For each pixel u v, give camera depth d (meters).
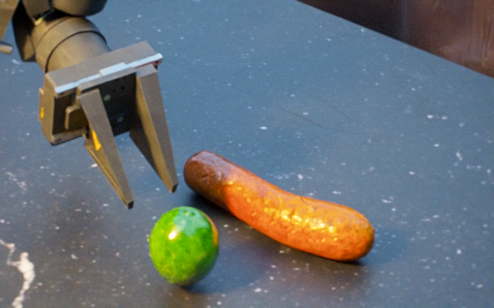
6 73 1.447
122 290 1.151
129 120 1.194
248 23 1.531
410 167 1.295
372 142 1.331
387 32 2.034
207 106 1.388
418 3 1.906
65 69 1.149
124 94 1.165
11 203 1.254
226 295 1.144
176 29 1.522
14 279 1.164
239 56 1.471
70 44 1.179
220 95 1.406
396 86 1.417
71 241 1.207
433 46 1.914
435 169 1.292
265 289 1.150
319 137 1.339
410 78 1.430
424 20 1.908
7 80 1.435
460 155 1.311
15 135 1.348
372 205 1.246
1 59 1.472
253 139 1.338
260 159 1.309
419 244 1.198
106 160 1.164
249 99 1.399
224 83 1.425
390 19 2.019
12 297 1.144
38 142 1.337
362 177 1.283
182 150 1.323
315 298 1.139
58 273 1.170
